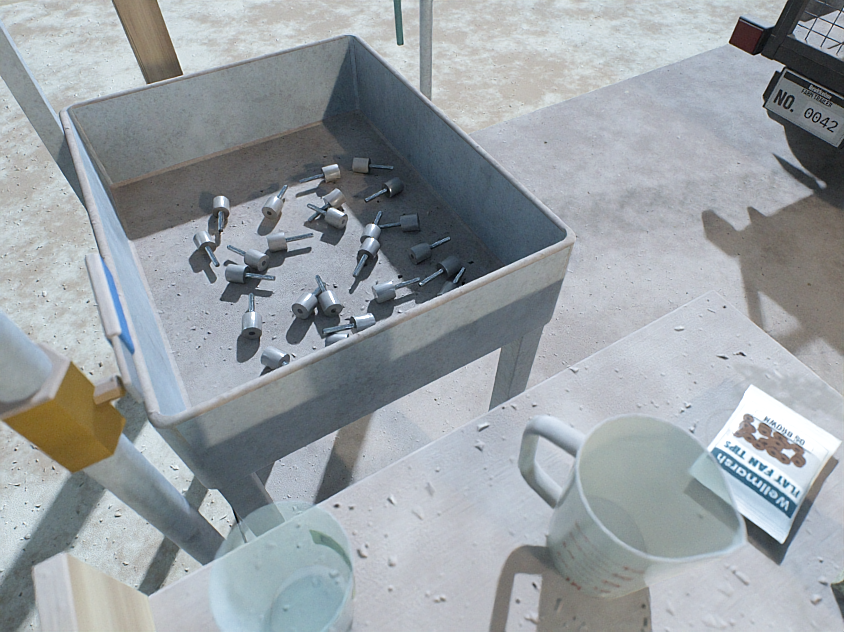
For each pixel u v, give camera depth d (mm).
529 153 2236
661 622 389
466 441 476
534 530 429
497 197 746
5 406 296
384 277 796
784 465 439
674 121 2379
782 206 2026
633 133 2323
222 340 726
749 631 385
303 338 728
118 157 900
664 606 395
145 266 811
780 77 1948
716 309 568
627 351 535
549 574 409
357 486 451
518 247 750
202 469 562
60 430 321
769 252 1877
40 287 1788
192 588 403
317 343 723
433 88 2560
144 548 1278
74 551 1274
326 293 743
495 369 1582
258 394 520
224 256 824
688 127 2350
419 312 568
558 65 2692
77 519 1320
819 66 1829
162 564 1256
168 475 1388
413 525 431
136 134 889
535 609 394
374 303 765
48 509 1335
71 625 283
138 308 642
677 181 2120
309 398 571
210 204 899
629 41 2847
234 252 829
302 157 979
